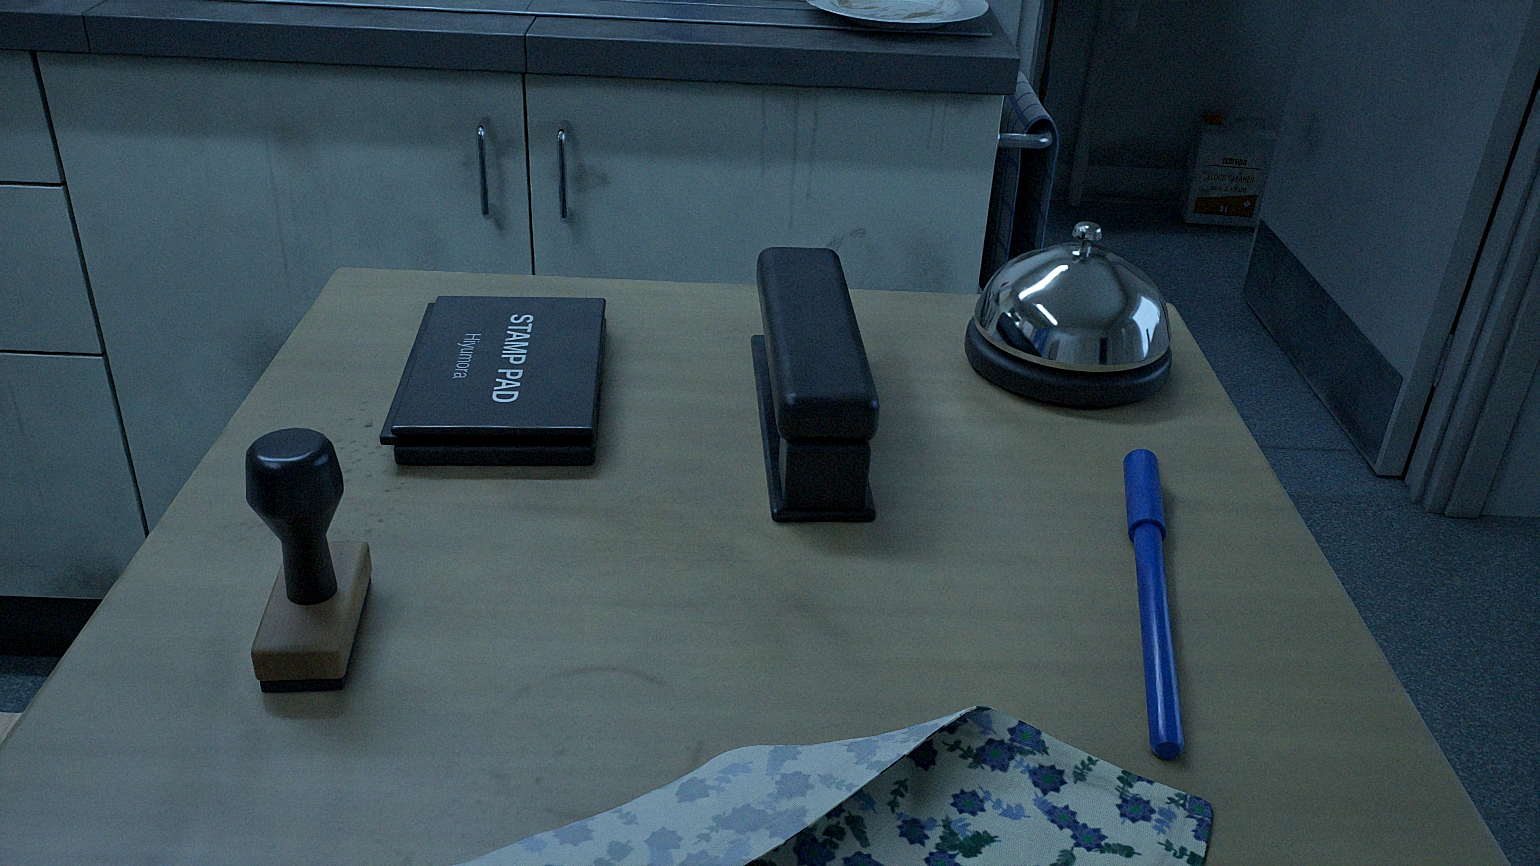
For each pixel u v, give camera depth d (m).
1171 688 0.373
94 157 1.423
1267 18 3.376
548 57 1.347
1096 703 0.379
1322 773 0.359
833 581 0.423
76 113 1.398
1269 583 0.433
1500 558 2.232
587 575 0.420
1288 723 0.376
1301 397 2.697
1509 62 2.056
